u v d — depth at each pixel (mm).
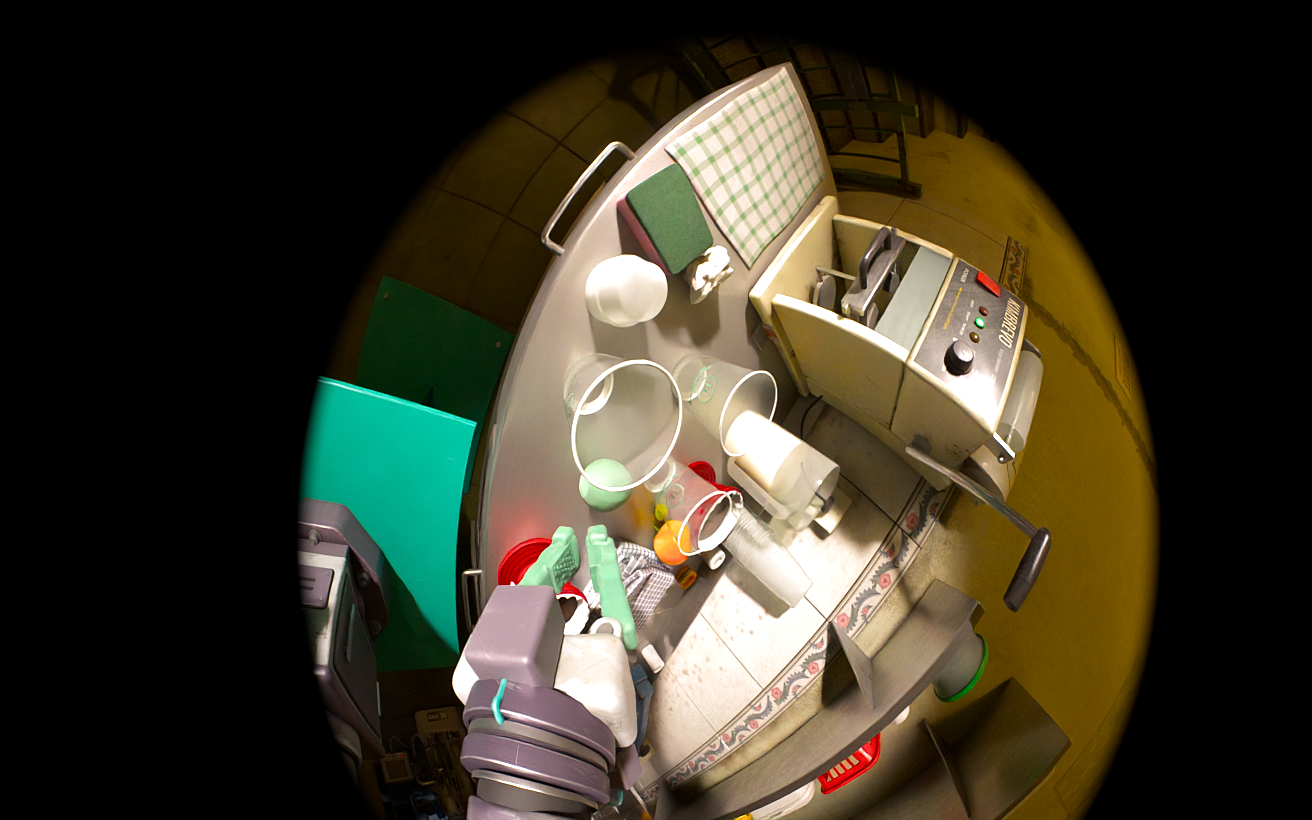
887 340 208
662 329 241
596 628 110
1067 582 198
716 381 238
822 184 186
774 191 174
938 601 333
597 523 343
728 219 182
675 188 113
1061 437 199
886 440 413
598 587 157
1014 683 254
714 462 475
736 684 645
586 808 53
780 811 362
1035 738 127
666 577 469
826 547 535
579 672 78
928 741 371
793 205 202
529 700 55
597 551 161
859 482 497
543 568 137
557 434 224
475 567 591
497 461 180
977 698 319
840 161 396
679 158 101
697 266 194
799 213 217
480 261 269
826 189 196
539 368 169
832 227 237
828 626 521
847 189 417
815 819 492
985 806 139
